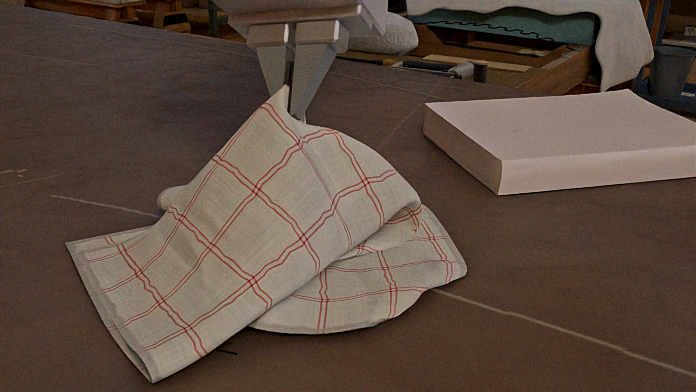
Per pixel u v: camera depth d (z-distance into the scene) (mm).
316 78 357
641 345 313
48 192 448
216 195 338
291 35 364
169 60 798
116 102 638
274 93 359
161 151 524
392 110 641
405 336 314
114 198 443
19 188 453
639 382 289
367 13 356
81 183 463
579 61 2261
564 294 352
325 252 328
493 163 466
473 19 2515
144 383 279
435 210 441
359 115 623
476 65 1666
